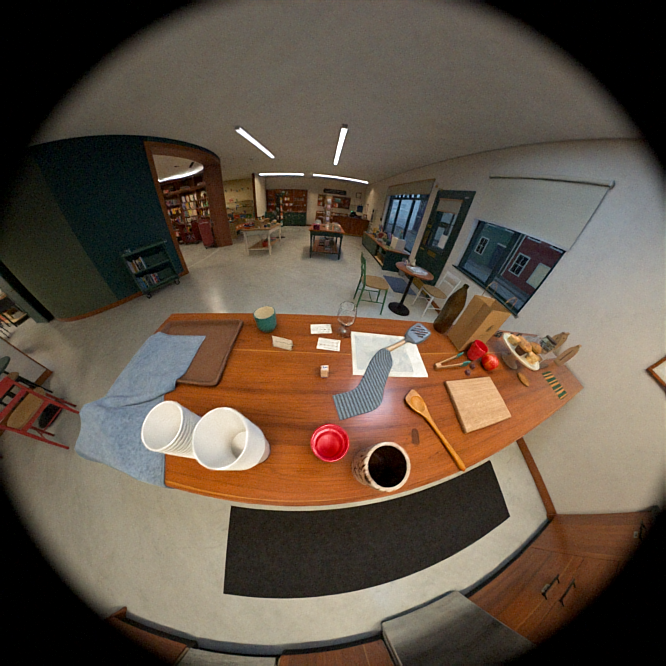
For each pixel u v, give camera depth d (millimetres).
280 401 414
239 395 401
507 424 403
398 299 2833
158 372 370
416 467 320
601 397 438
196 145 1592
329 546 574
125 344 1258
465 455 337
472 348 601
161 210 1685
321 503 251
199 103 657
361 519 712
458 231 2004
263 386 436
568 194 501
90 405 173
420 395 480
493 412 423
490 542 498
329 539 607
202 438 176
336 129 1636
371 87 690
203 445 171
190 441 175
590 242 467
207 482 229
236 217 7037
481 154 1181
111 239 1194
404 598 334
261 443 232
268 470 284
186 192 3746
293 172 5185
